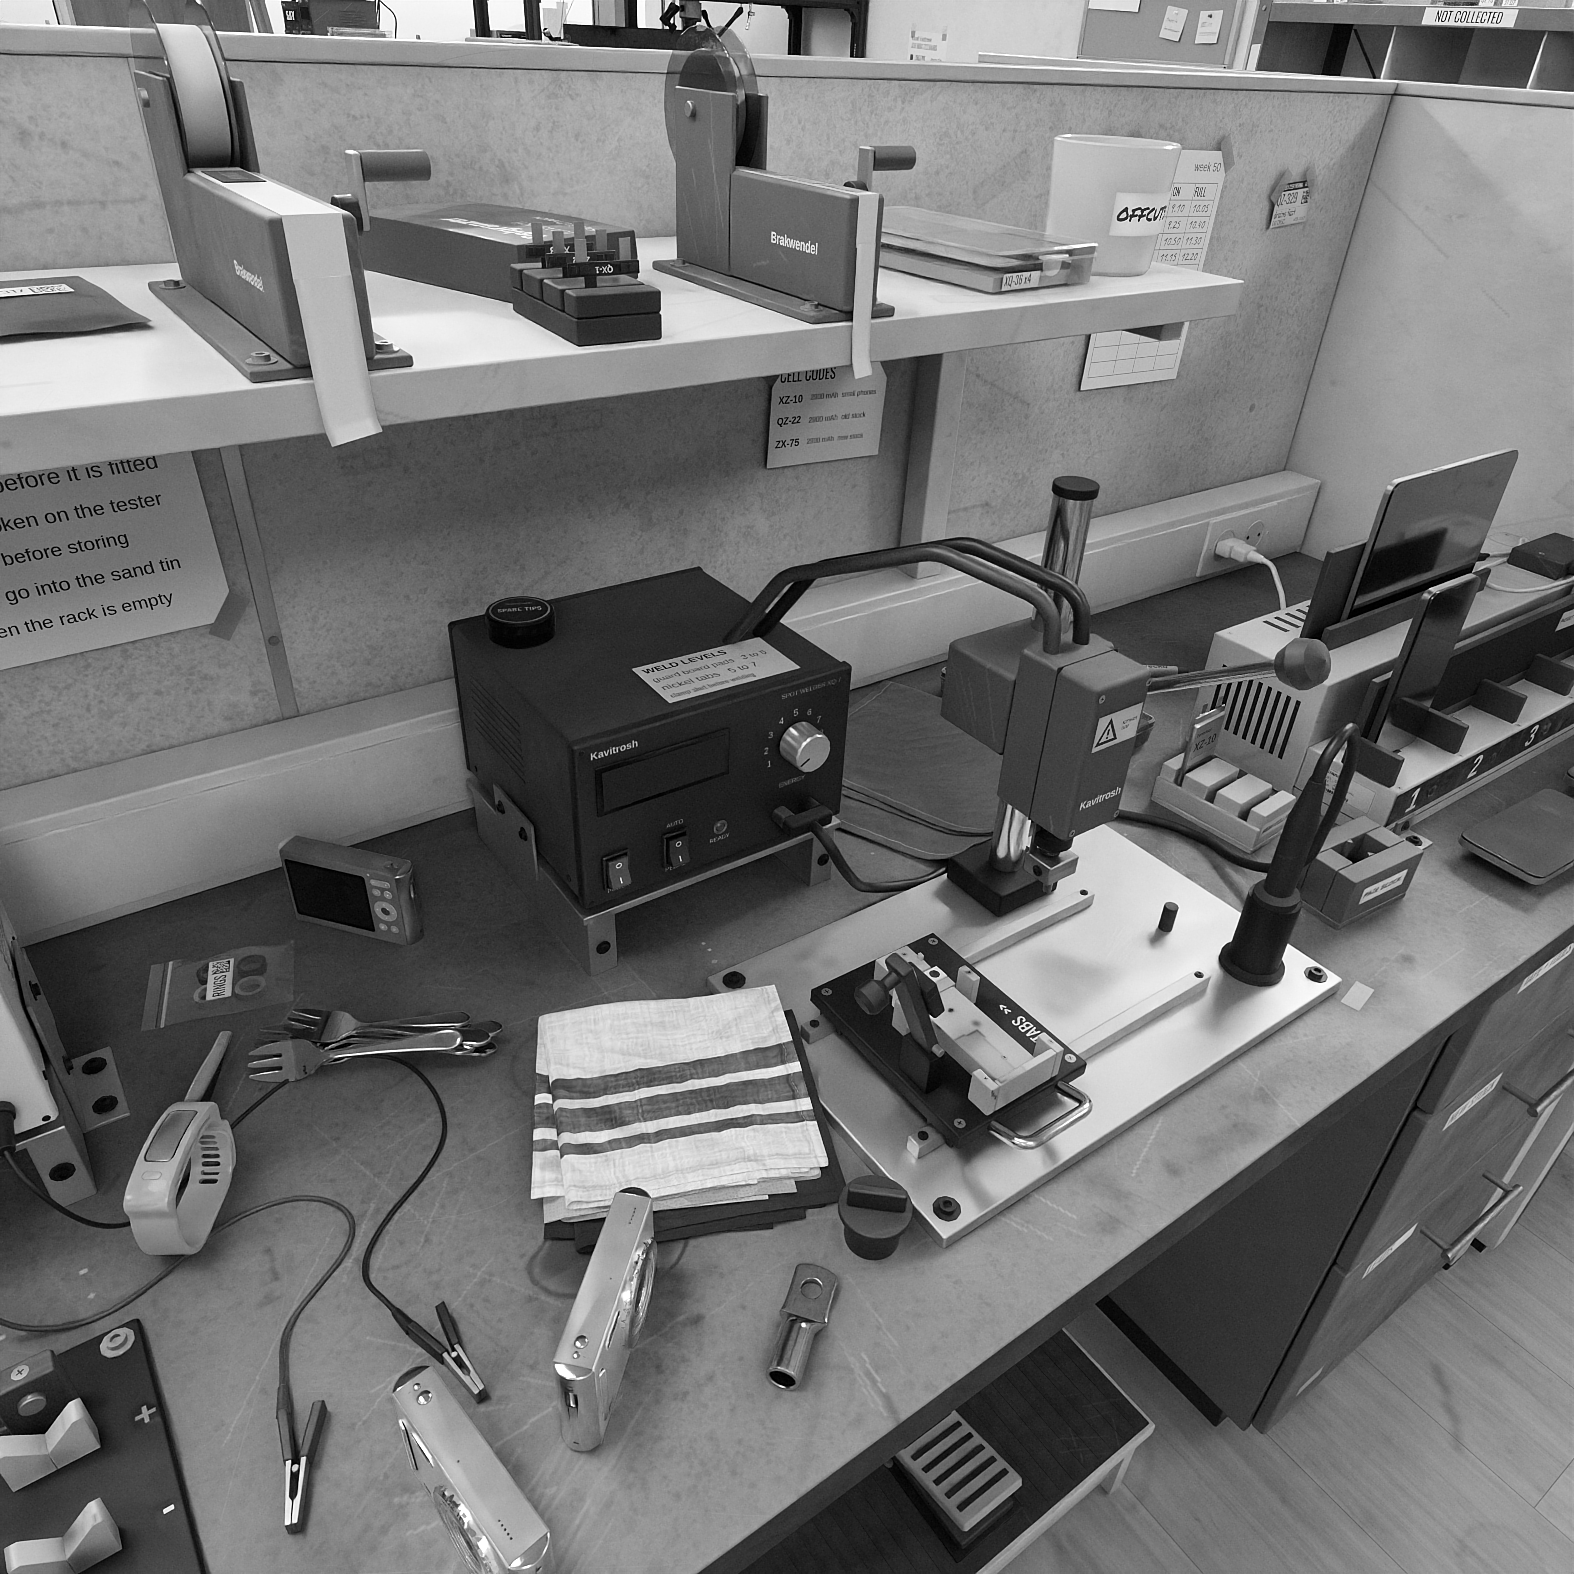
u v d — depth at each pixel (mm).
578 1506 478
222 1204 589
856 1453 501
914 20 4108
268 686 802
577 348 525
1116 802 671
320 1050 658
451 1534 451
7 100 578
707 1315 551
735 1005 700
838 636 1031
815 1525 1078
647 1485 486
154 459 689
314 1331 535
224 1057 667
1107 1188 623
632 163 775
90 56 589
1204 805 907
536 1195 588
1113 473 1232
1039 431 1133
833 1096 655
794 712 729
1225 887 853
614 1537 469
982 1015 664
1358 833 842
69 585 695
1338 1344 1243
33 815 708
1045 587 689
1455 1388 1371
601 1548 465
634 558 928
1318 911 825
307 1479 480
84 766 756
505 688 708
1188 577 1315
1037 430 1131
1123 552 1220
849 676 742
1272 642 959
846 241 575
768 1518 478
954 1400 541
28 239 609
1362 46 2918
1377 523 919
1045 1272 579
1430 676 894
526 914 790
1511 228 1150
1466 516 1000
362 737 807
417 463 788
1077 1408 1182
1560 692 1026
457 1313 546
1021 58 1559
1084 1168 634
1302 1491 1265
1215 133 1078
